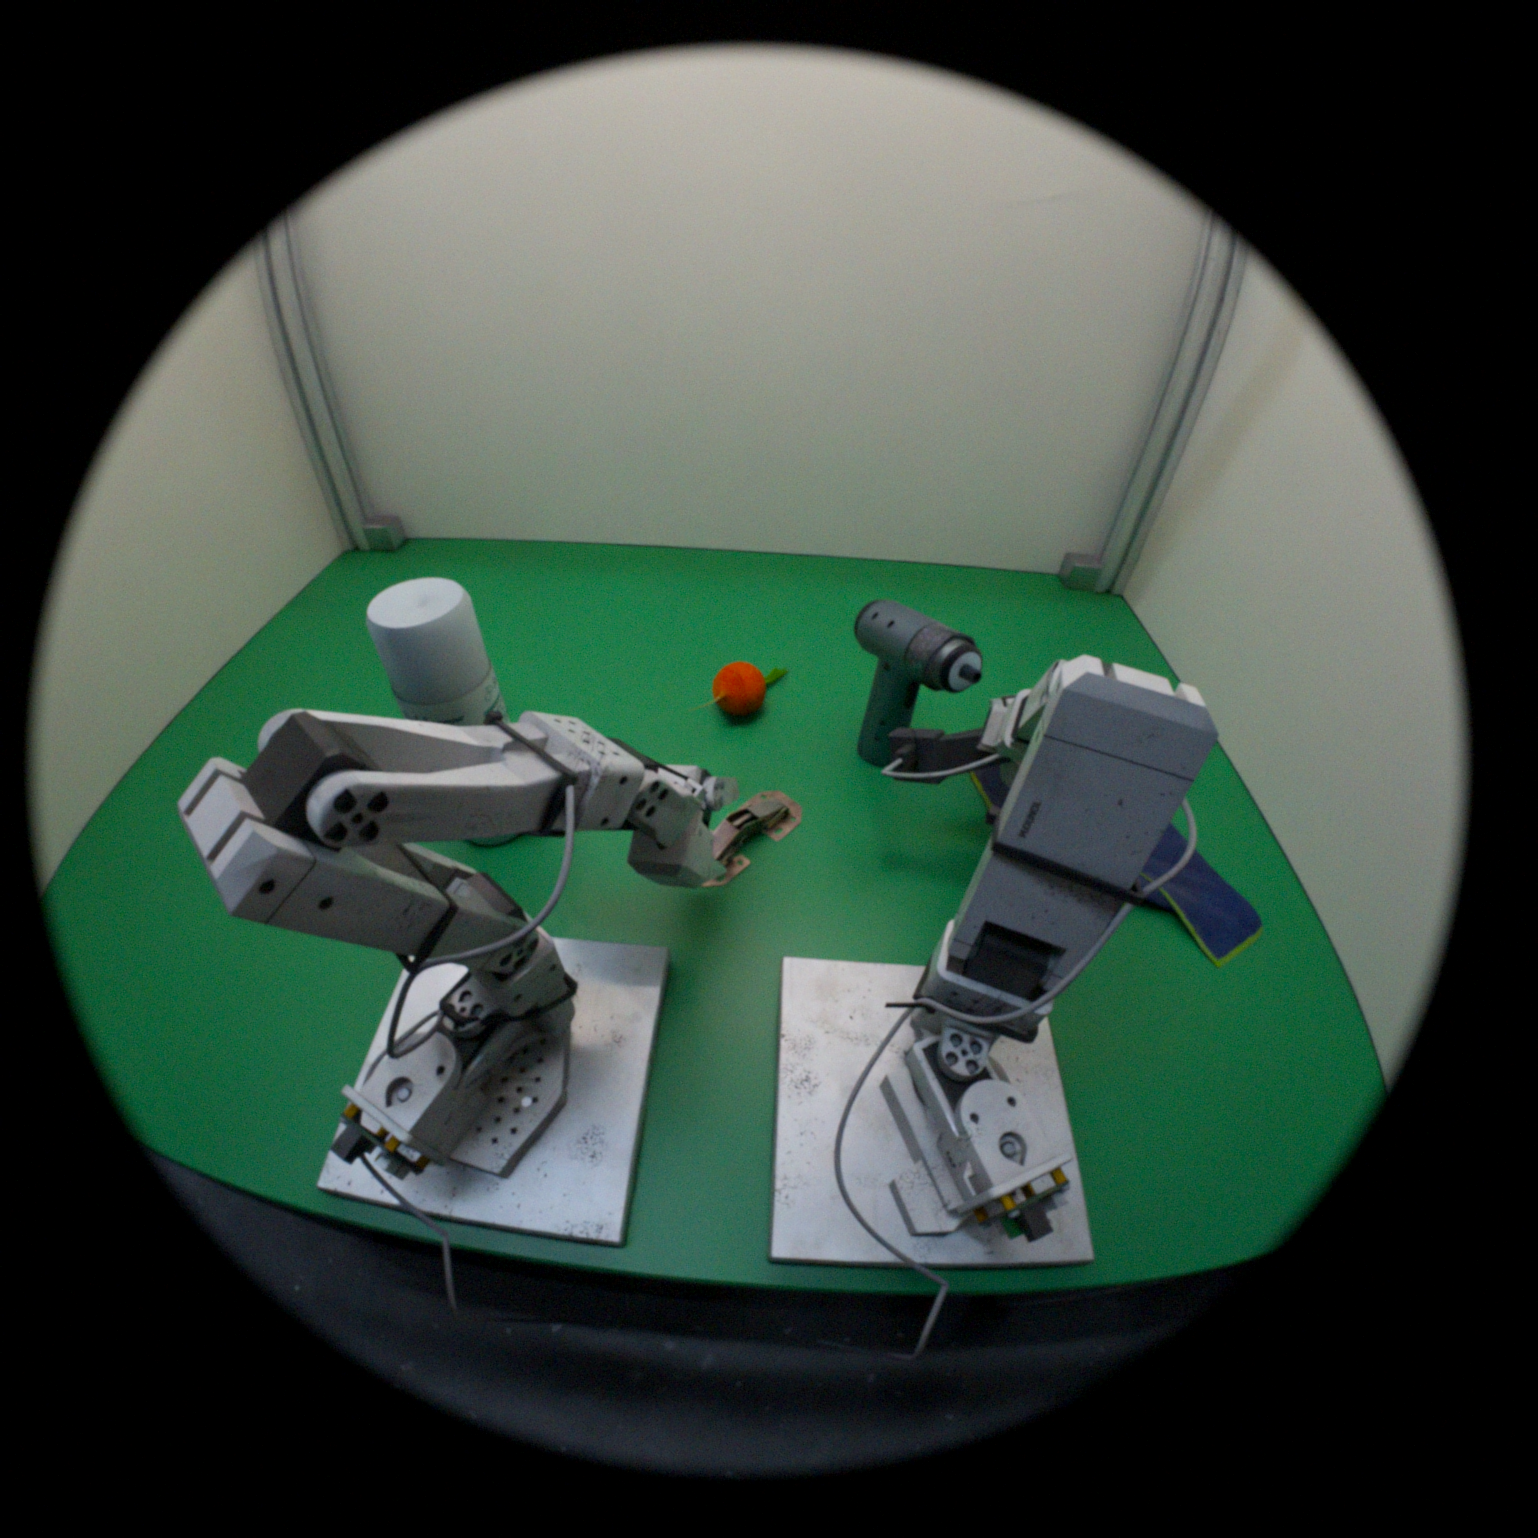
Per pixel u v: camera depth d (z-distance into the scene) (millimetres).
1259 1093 353
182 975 386
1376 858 395
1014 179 521
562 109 498
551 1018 322
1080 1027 389
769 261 598
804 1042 365
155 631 539
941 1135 291
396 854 238
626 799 270
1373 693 407
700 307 634
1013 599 771
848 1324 825
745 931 435
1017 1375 762
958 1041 296
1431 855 342
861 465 745
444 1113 279
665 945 425
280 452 678
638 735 573
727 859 468
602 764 250
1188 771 198
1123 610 766
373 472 782
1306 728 478
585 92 485
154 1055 344
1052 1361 771
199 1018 366
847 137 511
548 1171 310
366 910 189
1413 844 361
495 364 683
